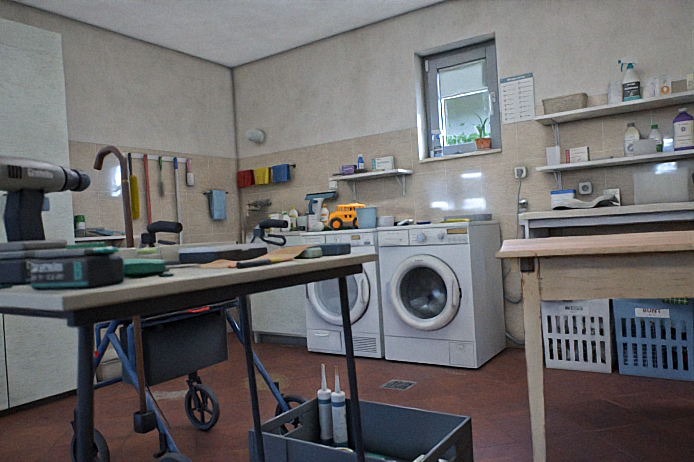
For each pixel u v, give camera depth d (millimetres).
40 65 2848
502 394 2536
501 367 3006
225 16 3675
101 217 3679
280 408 2118
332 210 4230
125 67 3890
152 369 1799
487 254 3180
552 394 2492
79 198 3554
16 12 3274
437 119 3836
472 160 3564
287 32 4034
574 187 3212
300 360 3459
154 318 1771
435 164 3716
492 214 3502
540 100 3303
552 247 1737
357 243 3374
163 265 941
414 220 3826
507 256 1424
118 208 3790
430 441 1748
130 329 1709
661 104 2874
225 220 4644
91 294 702
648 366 2668
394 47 3861
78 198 3548
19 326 2700
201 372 3302
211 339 2039
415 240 3124
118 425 2426
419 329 3097
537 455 1456
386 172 3688
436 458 1448
